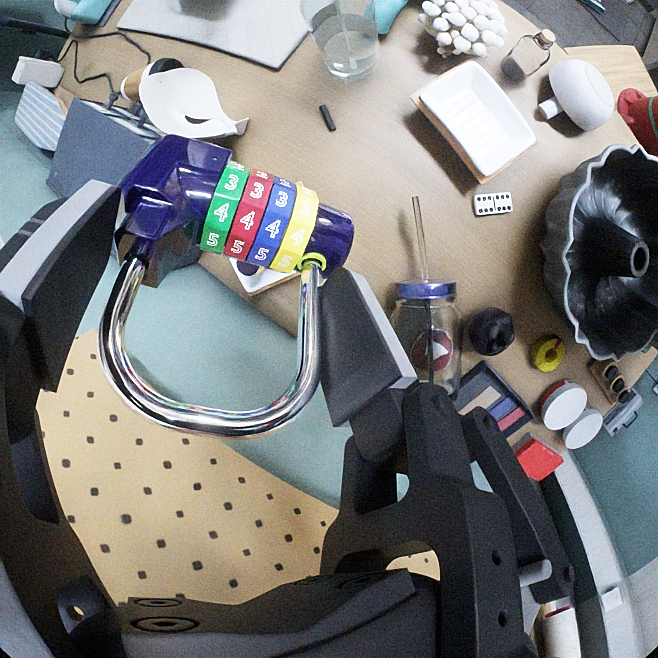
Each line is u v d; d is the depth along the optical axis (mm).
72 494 91
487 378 365
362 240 335
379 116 276
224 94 290
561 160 241
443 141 272
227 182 67
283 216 73
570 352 326
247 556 130
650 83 189
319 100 279
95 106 224
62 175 247
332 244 83
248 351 321
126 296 51
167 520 120
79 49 258
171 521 121
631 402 854
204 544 122
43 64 213
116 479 118
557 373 341
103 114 209
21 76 182
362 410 58
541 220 277
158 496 129
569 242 196
